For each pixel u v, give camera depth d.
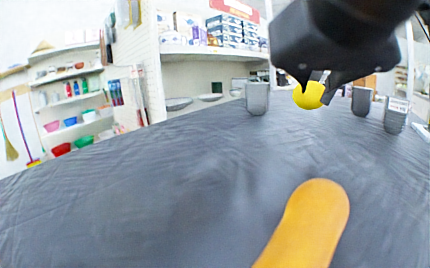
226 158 0.282
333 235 0.077
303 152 0.274
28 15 1.017
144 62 0.600
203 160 0.281
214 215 0.165
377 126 0.341
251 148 0.310
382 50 0.055
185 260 0.114
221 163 0.268
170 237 0.138
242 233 0.139
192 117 0.550
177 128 0.453
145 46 0.564
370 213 0.117
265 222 0.148
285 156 0.269
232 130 0.409
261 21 5.336
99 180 0.227
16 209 0.118
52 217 0.134
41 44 1.181
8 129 1.172
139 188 0.213
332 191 0.102
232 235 0.138
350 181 0.177
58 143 1.822
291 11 0.080
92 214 0.157
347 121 0.404
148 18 0.503
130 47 0.669
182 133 0.413
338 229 0.082
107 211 0.165
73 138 2.004
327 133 0.340
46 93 1.524
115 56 0.864
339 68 0.095
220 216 0.163
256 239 0.130
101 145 0.367
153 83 0.587
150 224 0.153
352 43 0.054
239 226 0.148
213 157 0.289
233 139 0.356
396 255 0.055
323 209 0.093
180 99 0.947
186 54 0.707
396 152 0.204
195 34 0.721
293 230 0.088
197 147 0.331
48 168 0.250
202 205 0.181
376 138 0.277
